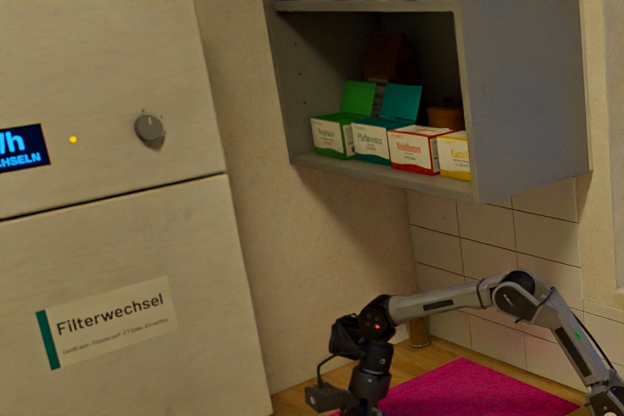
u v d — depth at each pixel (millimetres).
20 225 1334
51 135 1344
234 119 1882
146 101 1437
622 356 1876
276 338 2046
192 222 1528
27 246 1346
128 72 1409
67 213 1379
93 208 1406
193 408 1588
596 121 1748
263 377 1681
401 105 1887
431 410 1940
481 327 2184
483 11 1507
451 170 1697
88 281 1419
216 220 1559
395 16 2029
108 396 1474
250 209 1944
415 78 1985
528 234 1970
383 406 1969
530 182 1661
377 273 2224
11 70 1291
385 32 2070
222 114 1861
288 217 2015
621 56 1722
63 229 1379
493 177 1589
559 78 1670
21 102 1307
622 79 1736
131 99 1420
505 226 2016
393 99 1908
